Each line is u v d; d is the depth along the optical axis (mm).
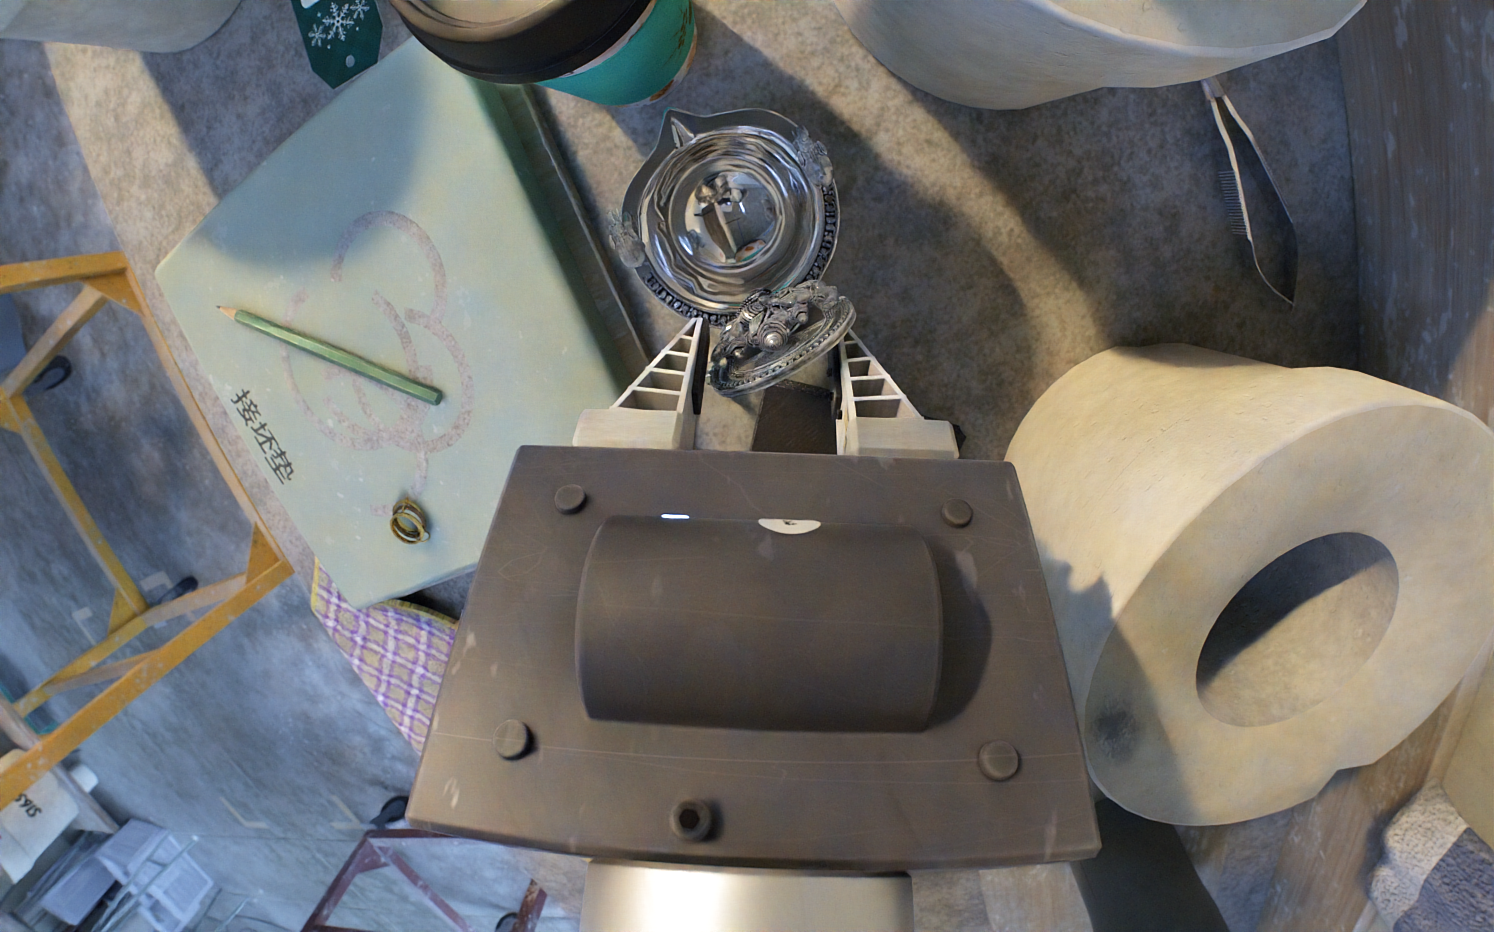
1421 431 126
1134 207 241
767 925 66
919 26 160
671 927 67
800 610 82
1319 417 131
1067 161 237
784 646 81
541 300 246
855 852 75
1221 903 446
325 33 238
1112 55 113
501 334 253
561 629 96
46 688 1021
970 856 74
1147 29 102
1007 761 81
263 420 284
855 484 115
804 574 85
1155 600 155
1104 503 181
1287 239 232
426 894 1715
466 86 213
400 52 208
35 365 1039
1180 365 210
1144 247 247
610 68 170
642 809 79
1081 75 132
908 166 247
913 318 273
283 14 235
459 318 252
